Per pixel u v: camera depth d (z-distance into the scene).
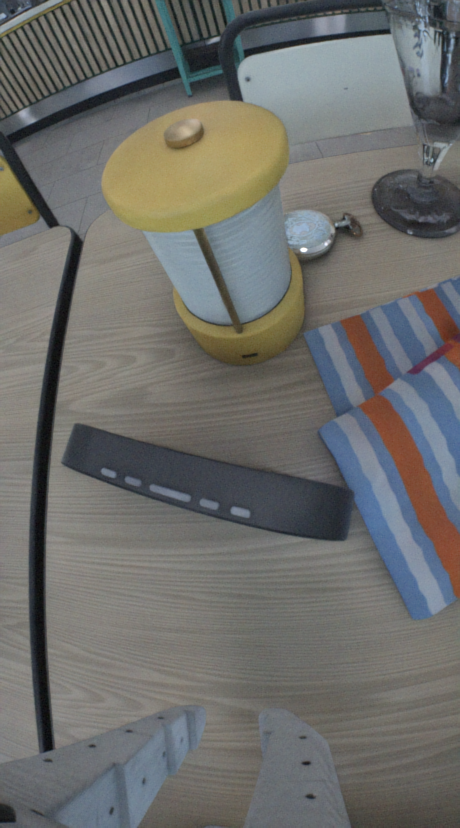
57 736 0.130
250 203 0.124
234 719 0.128
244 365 0.238
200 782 0.107
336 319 0.238
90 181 1.815
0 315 0.329
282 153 0.124
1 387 0.281
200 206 0.118
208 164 0.124
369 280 0.247
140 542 0.194
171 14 1.847
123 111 2.225
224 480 0.139
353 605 0.150
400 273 0.243
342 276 0.254
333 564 0.165
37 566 0.202
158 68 2.193
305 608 0.156
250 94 0.482
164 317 0.274
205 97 2.023
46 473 0.244
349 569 0.161
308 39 2.085
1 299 0.341
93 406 0.250
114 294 0.300
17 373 0.284
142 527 0.199
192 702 0.137
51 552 0.200
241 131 0.130
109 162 0.147
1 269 0.369
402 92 0.480
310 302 0.250
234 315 0.182
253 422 0.217
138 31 1.924
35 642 0.170
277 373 0.230
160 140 0.139
